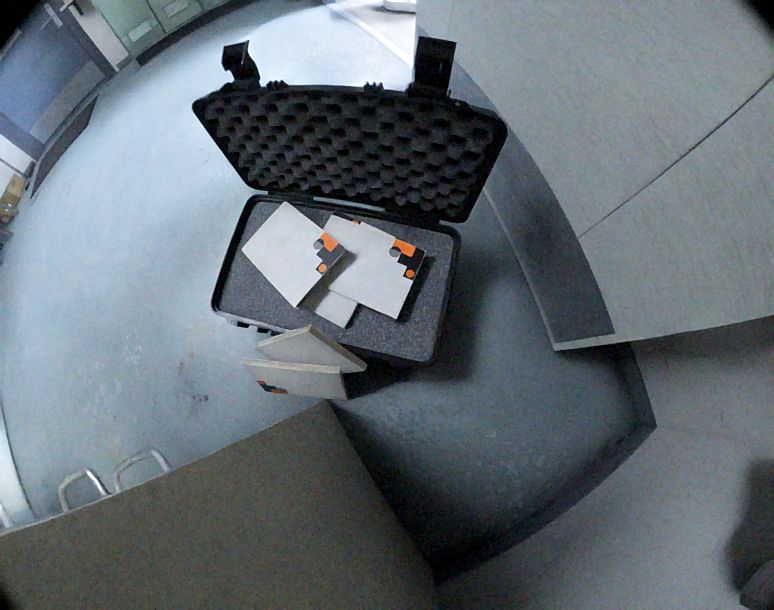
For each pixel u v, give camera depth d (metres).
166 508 0.125
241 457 0.244
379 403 0.675
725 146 0.123
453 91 0.623
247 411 0.668
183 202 0.755
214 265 0.722
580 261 0.478
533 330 0.701
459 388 0.681
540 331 0.701
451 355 0.692
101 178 0.792
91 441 0.634
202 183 0.763
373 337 0.567
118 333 0.692
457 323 0.702
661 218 0.266
